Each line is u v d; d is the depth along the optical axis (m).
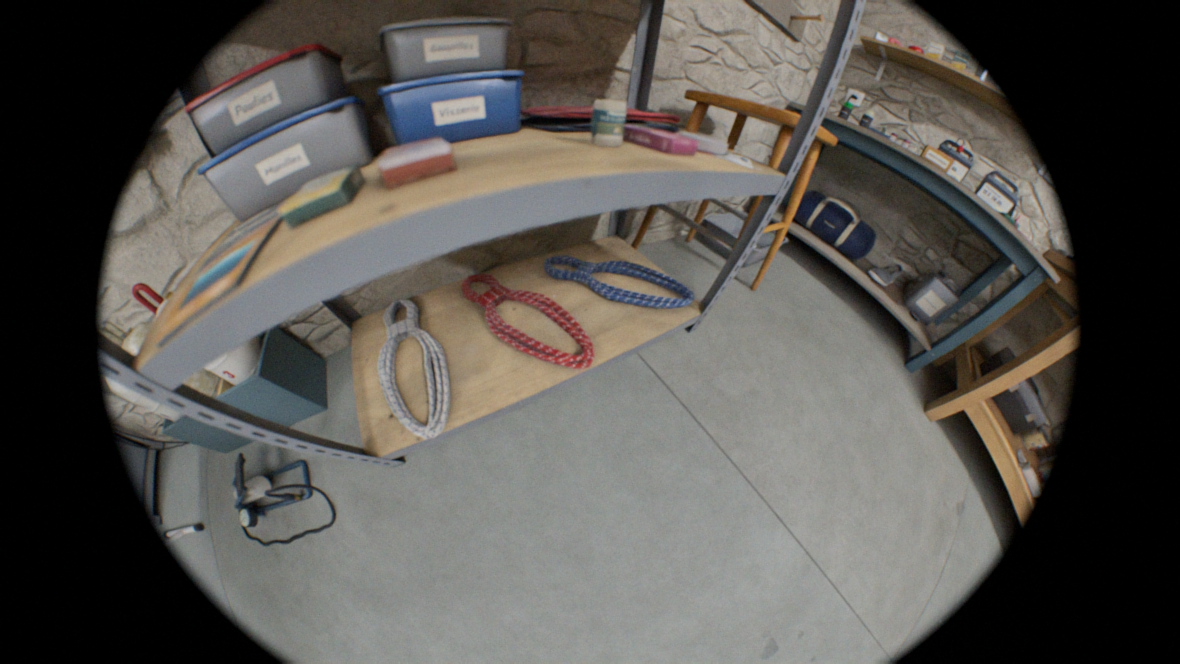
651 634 0.234
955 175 0.315
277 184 0.164
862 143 0.511
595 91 0.422
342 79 0.156
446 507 0.396
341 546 0.276
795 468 0.470
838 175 0.891
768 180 0.297
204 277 0.080
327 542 0.270
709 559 0.347
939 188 0.345
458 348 0.539
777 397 0.602
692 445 0.521
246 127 0.088
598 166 0.192
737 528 0.388
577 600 0.292
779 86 0.547
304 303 0.122
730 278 0.542
